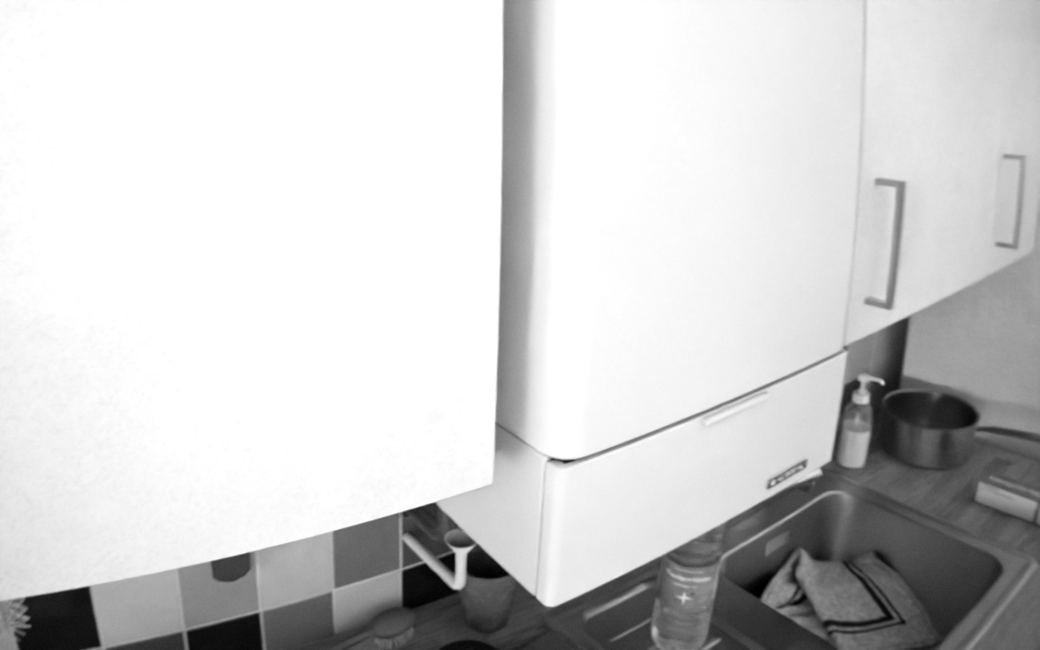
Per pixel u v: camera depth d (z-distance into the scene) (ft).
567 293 1.795
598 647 2.782
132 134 1.347
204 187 1.420
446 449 1.738
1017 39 3.413
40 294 1.281
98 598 2.416
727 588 3.091
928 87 2.833
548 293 1.830
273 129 1.479
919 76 2.781
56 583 1.307
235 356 1.470
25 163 1.256
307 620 2.843
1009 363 4.070
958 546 3.138
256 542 1.515
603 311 1.816
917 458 3.944
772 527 3.560
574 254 1.783
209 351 1.444
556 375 1.821
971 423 4.053
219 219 1.438
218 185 1.433
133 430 1.376
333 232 1.557
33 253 1.271
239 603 2.691
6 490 1.258
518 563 1.955
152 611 2.518
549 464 1.835
